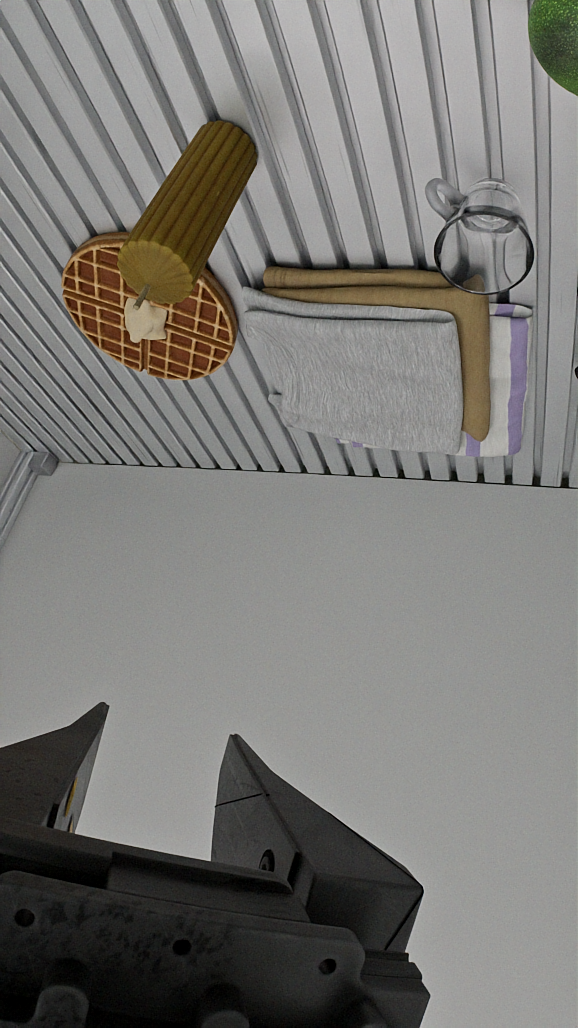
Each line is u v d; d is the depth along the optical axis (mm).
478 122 364
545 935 470
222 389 681
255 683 666
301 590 708
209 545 777
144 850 87
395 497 734
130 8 346
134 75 388
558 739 549
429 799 556
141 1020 70
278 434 731
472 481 712
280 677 661
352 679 637
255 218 488
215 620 720
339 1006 77
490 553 663
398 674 626
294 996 76
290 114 391
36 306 636
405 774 574
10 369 748
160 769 646
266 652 681
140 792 638
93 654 745
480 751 564
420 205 428
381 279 485
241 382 662
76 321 612
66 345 684
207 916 75
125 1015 70
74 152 456
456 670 610
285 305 515
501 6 300
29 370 740
